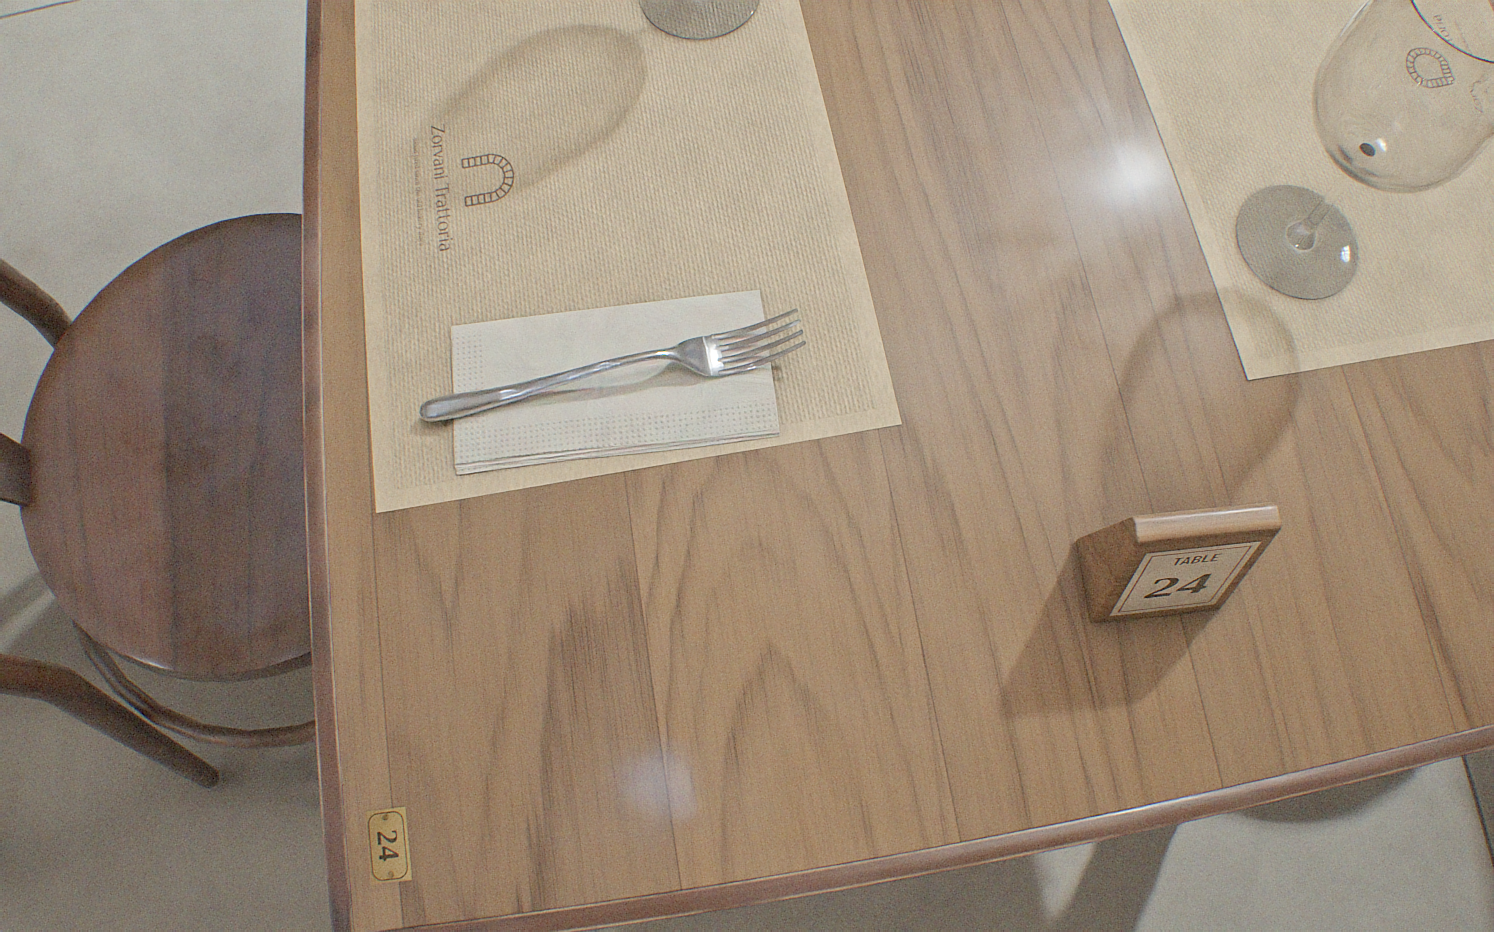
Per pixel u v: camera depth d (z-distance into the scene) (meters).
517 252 0.642
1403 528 0.591
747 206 0.653
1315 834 1.252
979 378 0.618
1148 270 0.641
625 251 0.643
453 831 0.538
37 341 1.453
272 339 0.951
